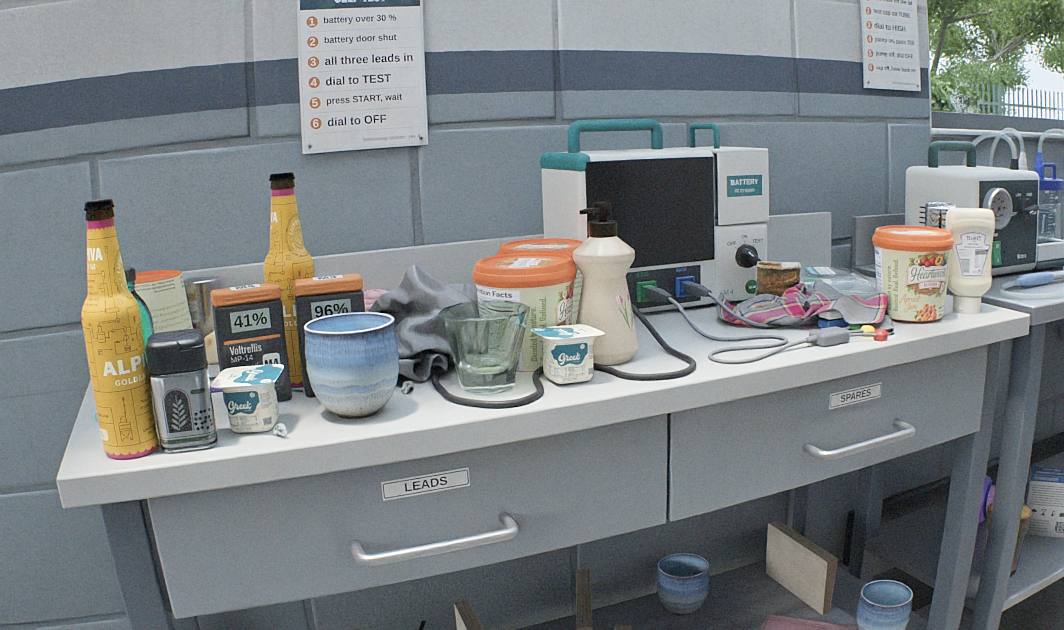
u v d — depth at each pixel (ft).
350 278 2.857
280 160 3.768
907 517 5.524
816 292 3.700
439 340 3.074
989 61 113.471
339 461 2.491
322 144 3.807
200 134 3.601
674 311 3.984
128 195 3.524
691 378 2.953
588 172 3.648
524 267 3.011
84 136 3.392
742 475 3.148
